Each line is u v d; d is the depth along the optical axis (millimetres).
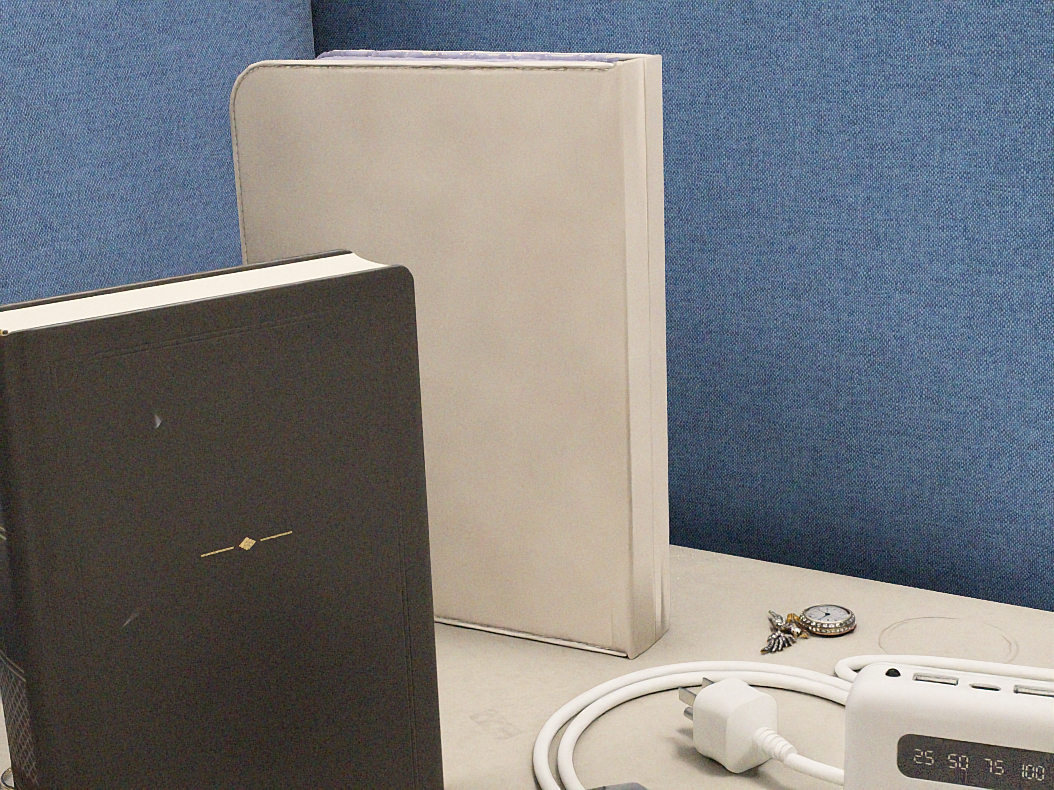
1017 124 762
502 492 759
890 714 509
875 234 811
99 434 501
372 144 741
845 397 842
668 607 777
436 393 762
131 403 505
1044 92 752
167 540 522
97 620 514
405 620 583
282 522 545
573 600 757
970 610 789
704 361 879
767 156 830
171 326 507
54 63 783
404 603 581
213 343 517
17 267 777
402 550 576
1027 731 495
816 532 871
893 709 508
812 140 815
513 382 740
